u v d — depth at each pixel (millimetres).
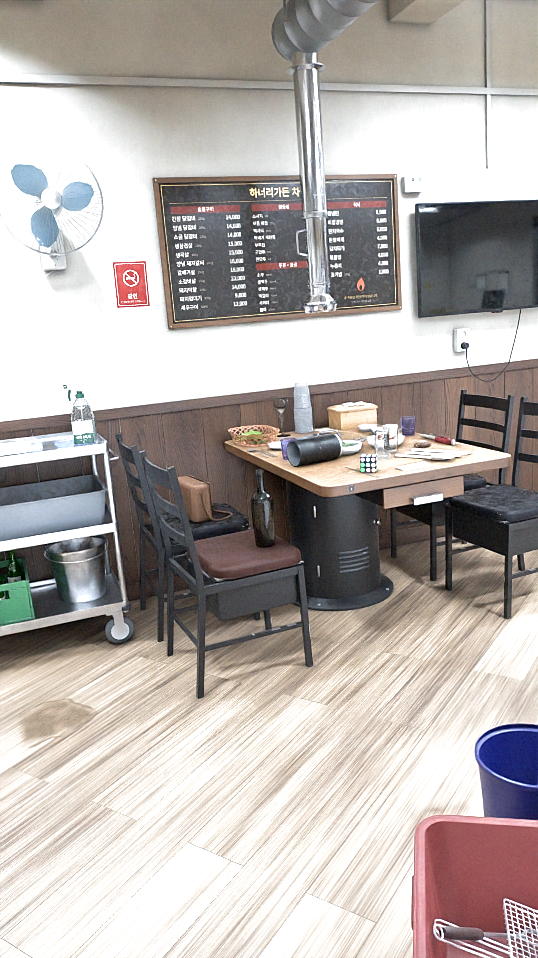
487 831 1545
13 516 2923
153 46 3199
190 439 3584
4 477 3313
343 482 2570
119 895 1761
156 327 3426
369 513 3329
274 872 1794
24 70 3042
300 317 3646
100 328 3338
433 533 3514
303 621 2761
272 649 2980
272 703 2569
